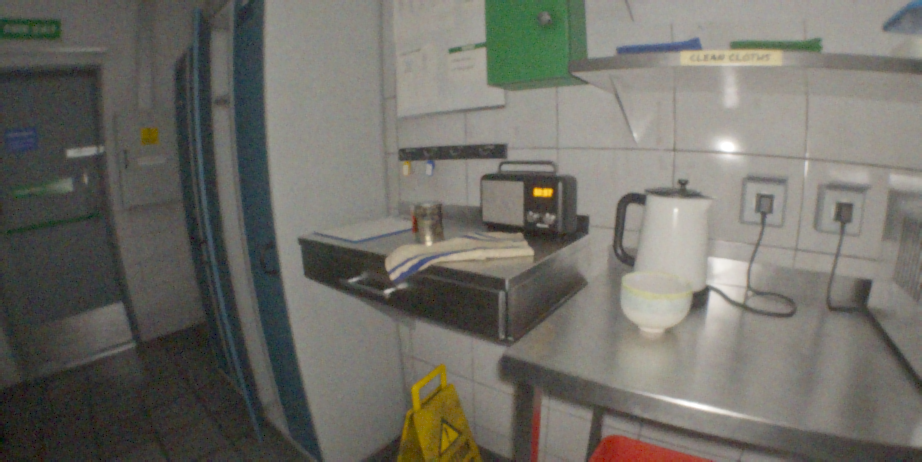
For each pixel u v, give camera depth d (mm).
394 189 1386
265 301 1238
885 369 387
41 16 1424
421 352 1488
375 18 1229
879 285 515
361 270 897
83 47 1653
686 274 675
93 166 1952
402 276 763
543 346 582
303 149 1101
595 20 851
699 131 776
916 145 493
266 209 1088
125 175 2002
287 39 987
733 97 713
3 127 1415
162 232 2393
